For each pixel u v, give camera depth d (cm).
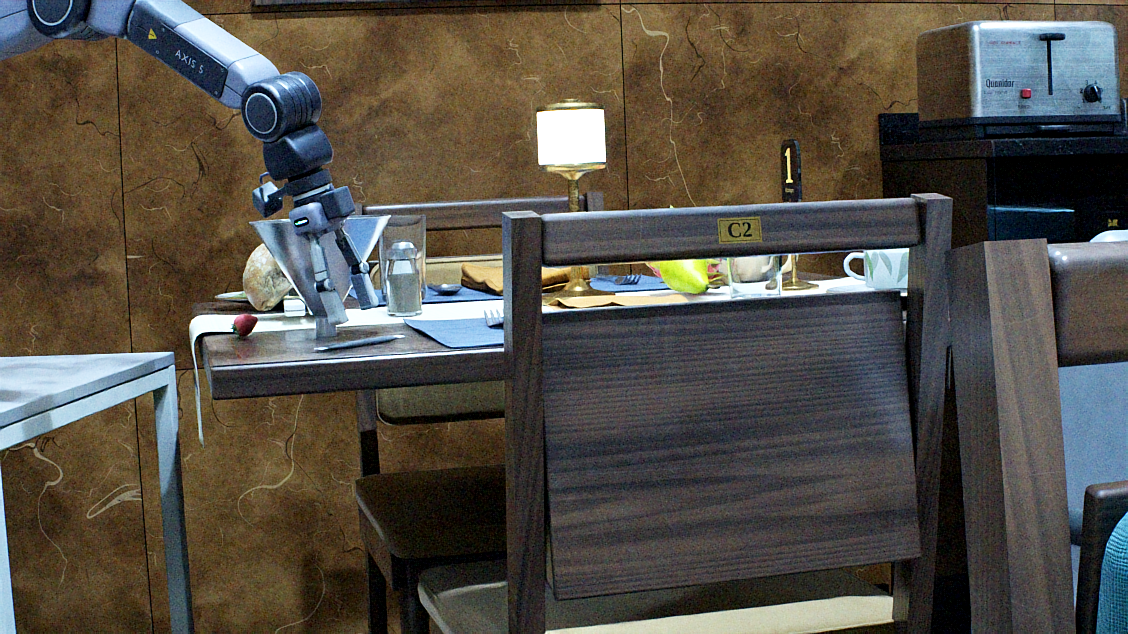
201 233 286.8
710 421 149.7
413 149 295.2
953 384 293.7
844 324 153.8
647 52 304.7
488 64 297.4
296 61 288.8
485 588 178.3
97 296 283.0
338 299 161.3
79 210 281.2
